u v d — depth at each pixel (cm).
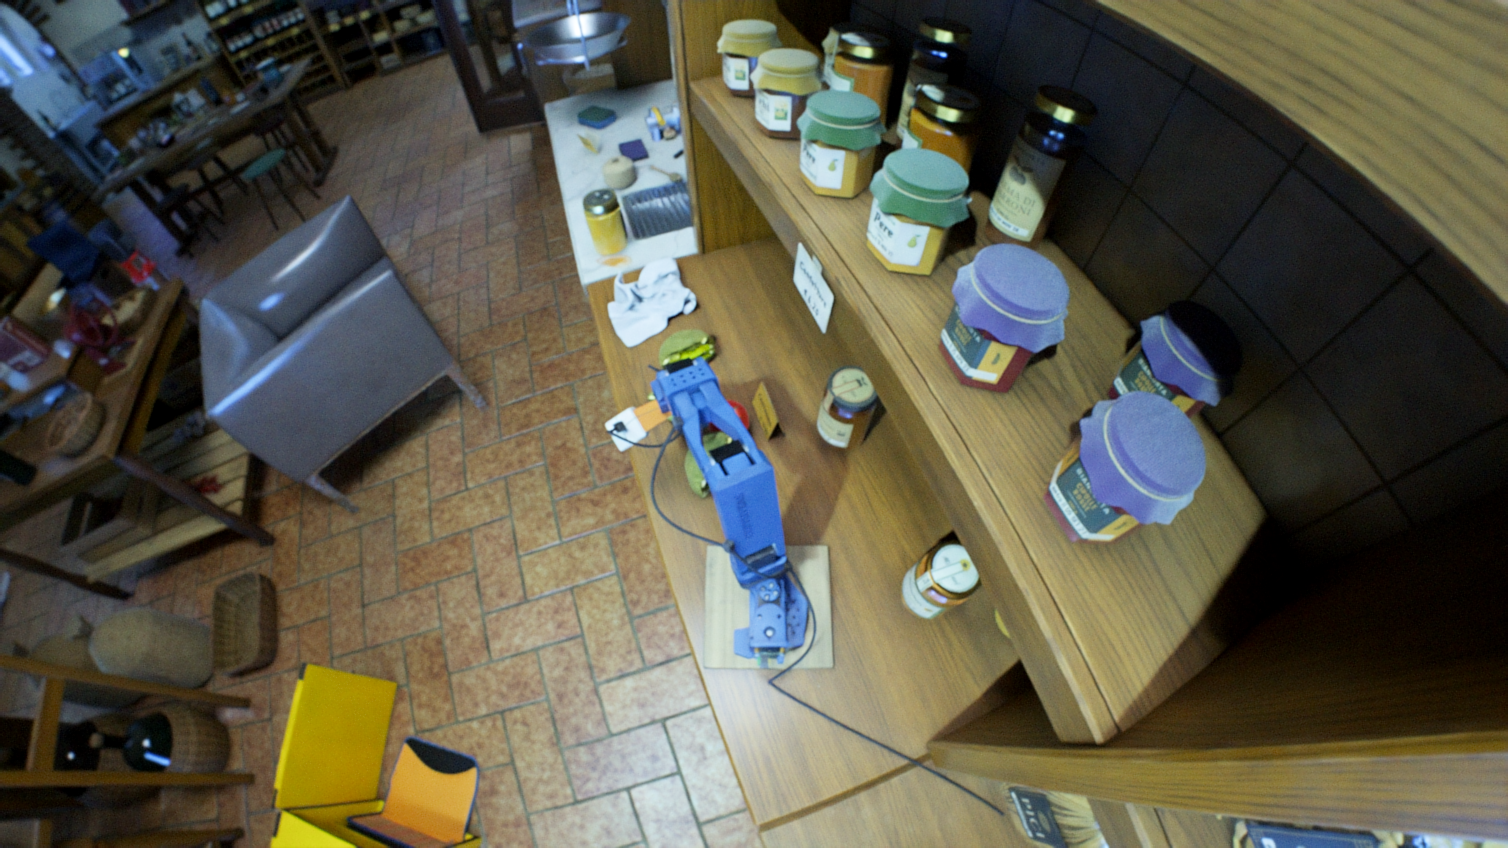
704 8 56.5
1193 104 27.4
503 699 135.4
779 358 82.0
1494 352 14.4
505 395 189.4
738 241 94.7
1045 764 29.2
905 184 36.2
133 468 99.3
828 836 49.2
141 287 117.0
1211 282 32.0
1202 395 28.9
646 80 135.9
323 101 389.4
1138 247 37.7
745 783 52.4
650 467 72.6
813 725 55.7
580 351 199.3
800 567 64.4
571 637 145.6
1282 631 22.6
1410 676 10.5
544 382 192.0
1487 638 8.8
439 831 112.6
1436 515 18.8
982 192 50.8
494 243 237.0
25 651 86.7
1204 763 16.0
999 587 32.7
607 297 89.4
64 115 336.7
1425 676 9.9
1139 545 30.9
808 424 75.9
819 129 43.0
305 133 272.2
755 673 58.8
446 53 411.4
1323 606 21.2
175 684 116.1
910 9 51.3
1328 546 26.8
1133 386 33.8
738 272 92.0
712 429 71.7
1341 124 7.7
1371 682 12.0
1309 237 23.2
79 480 92.2
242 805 109.5
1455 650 9.6
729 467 43.0
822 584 63.3
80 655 99.9
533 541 160.5
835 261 44.3
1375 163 7.3
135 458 99.8
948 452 34.9
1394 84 6.2
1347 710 11.8
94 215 254.1
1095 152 37.9
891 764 53.1
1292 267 25.1
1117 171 36.6
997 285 30.4
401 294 129.9
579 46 95.2
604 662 142.0
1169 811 22.2
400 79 388.5
